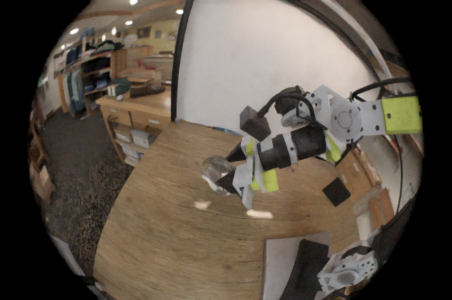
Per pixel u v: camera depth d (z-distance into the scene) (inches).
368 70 7.48
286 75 13.41
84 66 29.96
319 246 7.36
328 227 10.03
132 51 85.72
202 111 18.56
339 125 4.12
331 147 6.01
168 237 7.42
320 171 18.53
